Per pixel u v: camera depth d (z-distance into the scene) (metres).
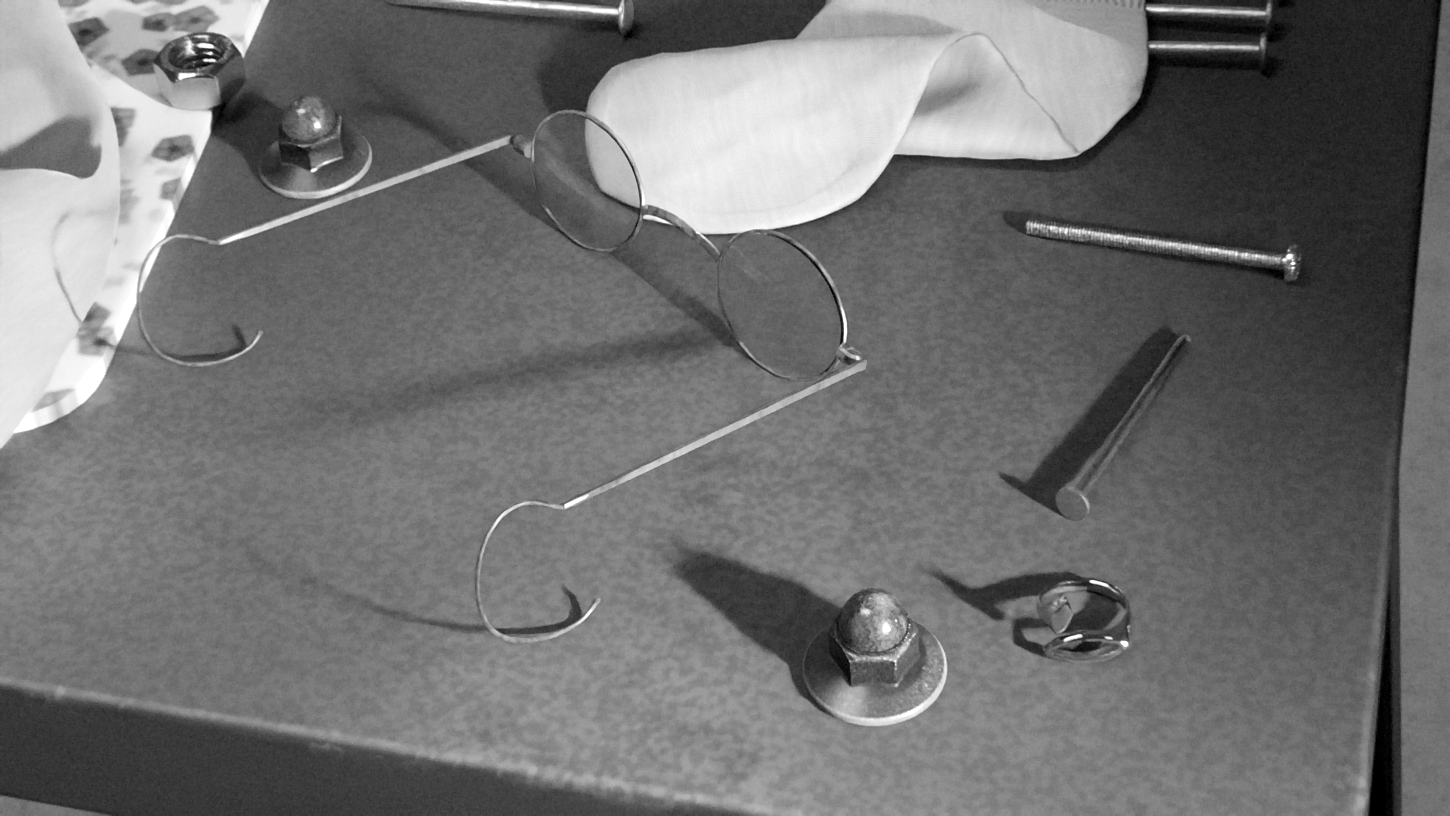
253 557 0.574
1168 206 0.646
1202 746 0.515
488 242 0.654
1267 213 0.641
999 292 0.625
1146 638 0.537
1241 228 0.637
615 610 0.554
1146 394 0.588
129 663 0.552
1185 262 0.629
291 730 0.535
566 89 0.703
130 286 0.644
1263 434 0.581
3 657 0.556
